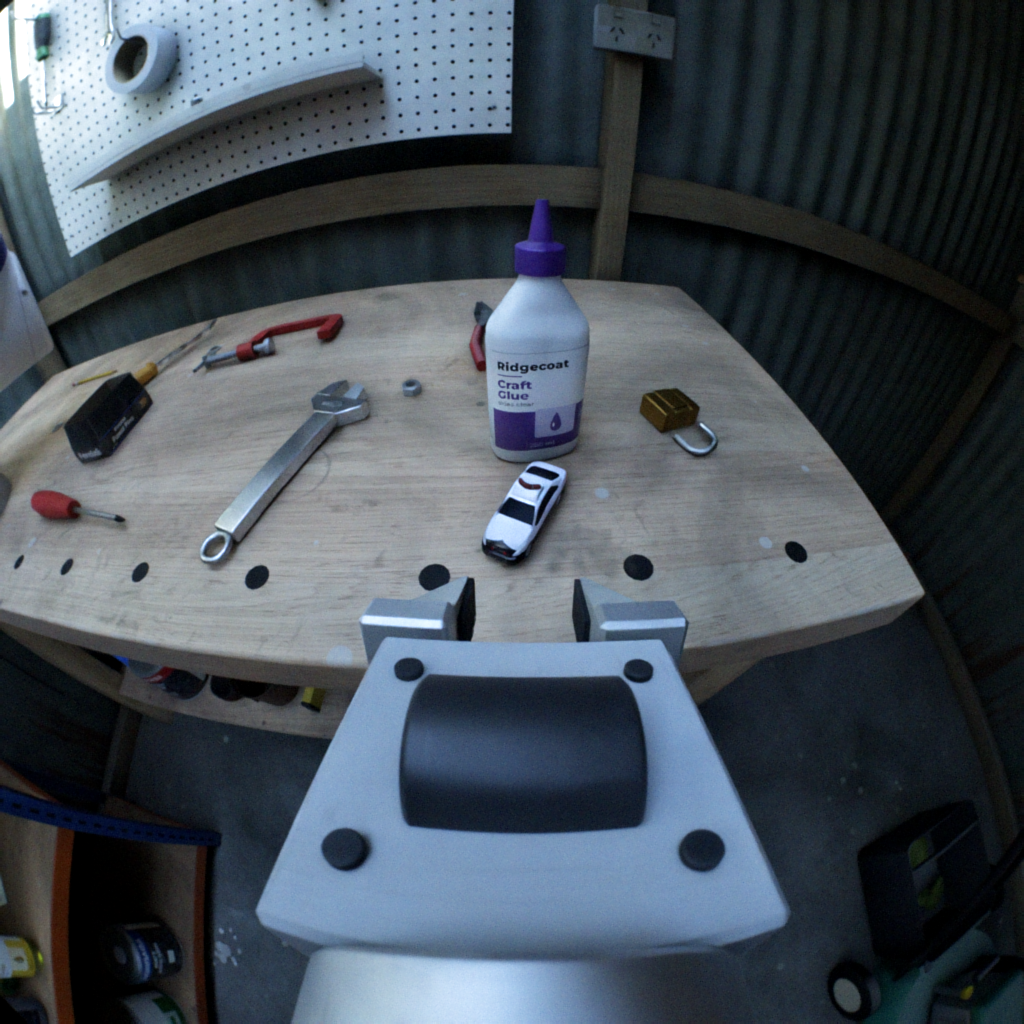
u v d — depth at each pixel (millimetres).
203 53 216
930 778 695
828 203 547
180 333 538
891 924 382
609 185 502
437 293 551
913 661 980
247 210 466
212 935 426
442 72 340
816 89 373
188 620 191
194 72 234
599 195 533
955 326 717
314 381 375
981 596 849
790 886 594
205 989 285
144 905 368
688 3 292
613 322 481
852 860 600
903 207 510
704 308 751
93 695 648
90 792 481
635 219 604
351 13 244
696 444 314
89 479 273
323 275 632
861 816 680
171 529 237
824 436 1038
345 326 474
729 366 418
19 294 174
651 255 667
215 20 181
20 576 183
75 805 439
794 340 790
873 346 793
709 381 389
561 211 595
